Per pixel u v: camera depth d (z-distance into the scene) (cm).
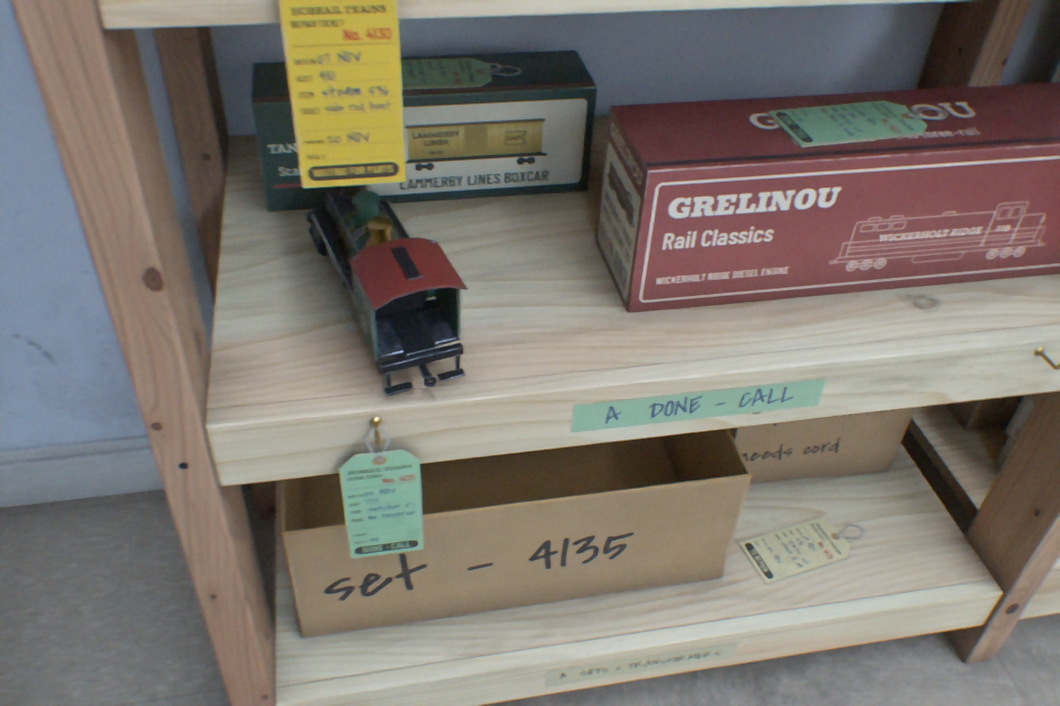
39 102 93.8
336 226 77.8
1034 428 97.8
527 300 79.7
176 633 112.8
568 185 92.8
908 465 119.4
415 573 93.6
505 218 89.3
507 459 116.8
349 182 55.3
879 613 102.8
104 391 118.5
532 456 117.4
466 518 89.6
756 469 114.1
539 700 108.1
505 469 115.6
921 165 74.7
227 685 86.8
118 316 58.8
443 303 71.8
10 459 121.7
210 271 99.6
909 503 114.6
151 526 124.7
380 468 71.5
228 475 70.3
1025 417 112.7
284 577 102.8
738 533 109.9
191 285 67.3
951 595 104.5
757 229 75.6
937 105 80.6
